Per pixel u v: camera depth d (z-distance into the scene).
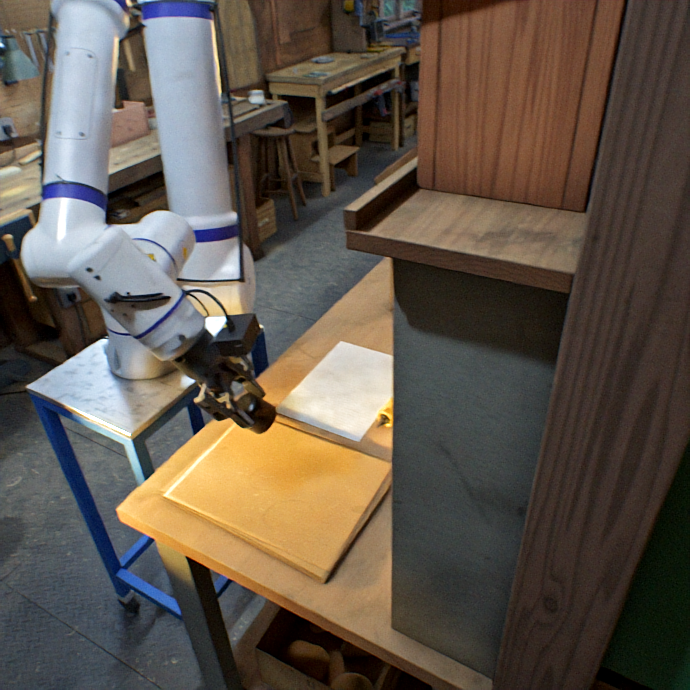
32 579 1.951
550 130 0.488
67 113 0.984
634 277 0.394
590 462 0.489
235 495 1.080
